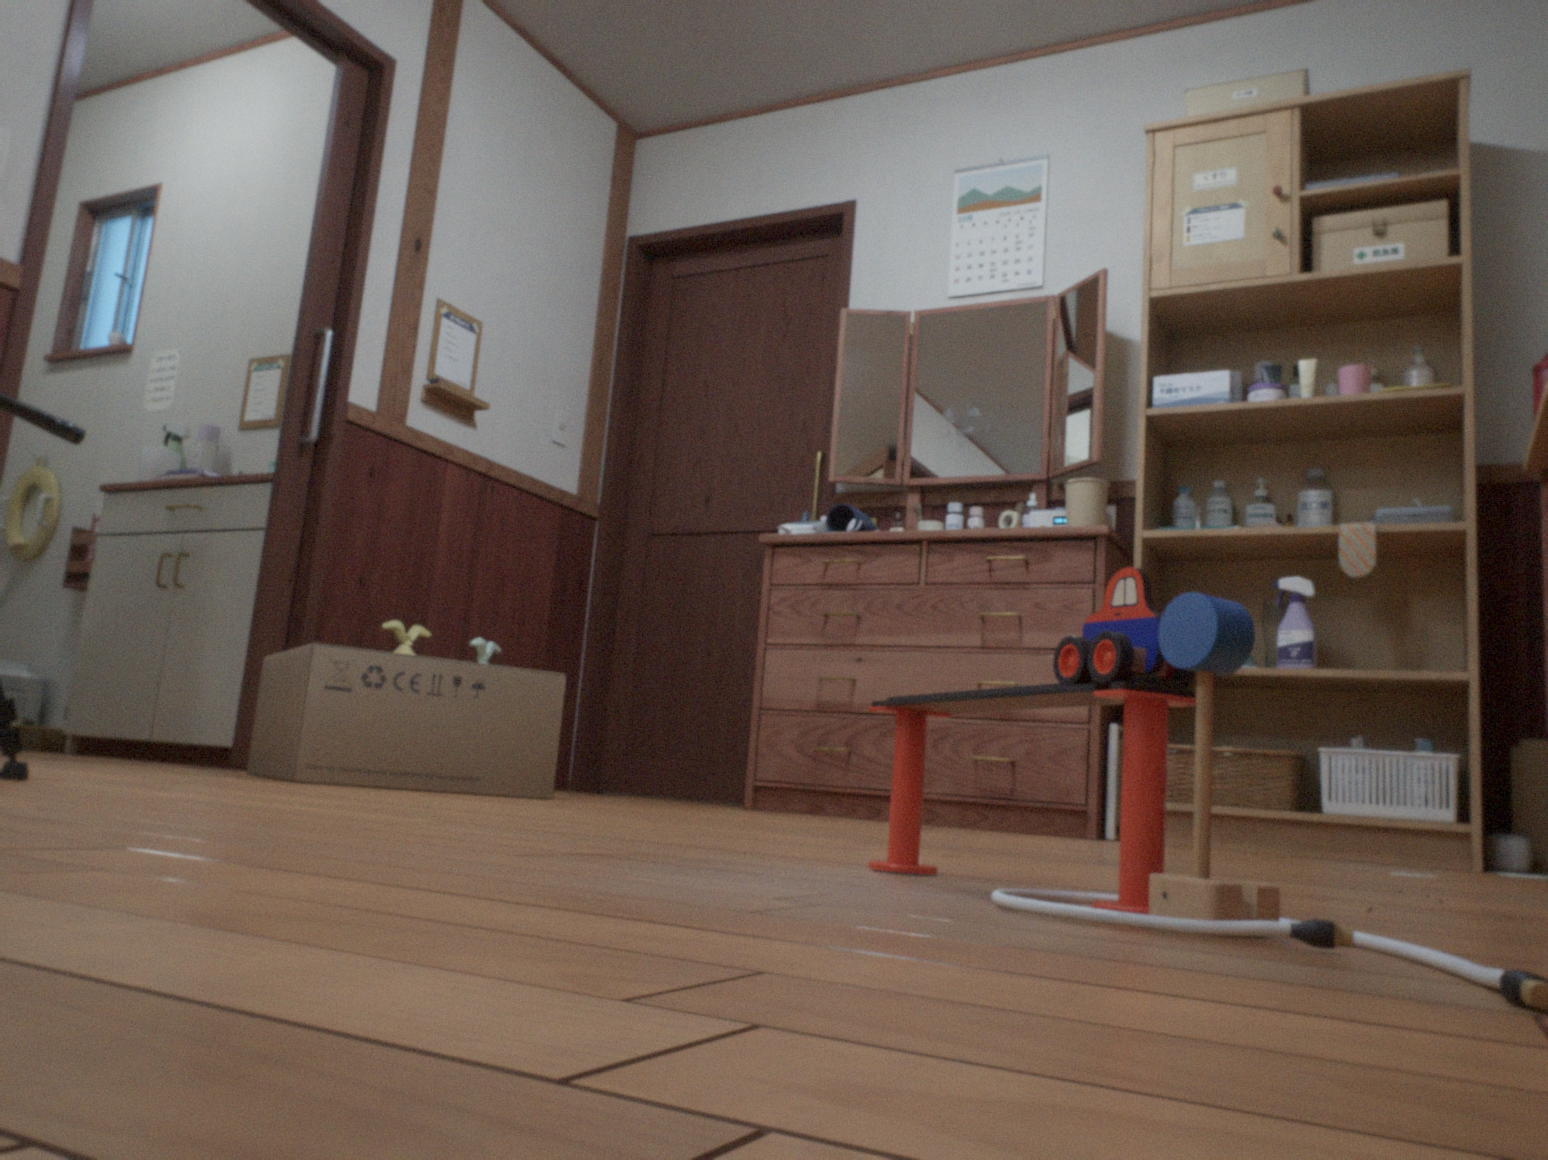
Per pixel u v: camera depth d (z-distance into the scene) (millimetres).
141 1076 195
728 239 4332
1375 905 993
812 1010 303
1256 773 2897
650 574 4280
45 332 4392
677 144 4451
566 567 4141
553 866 709
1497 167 3192
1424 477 3109
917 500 3706
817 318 4168
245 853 630
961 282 3818
